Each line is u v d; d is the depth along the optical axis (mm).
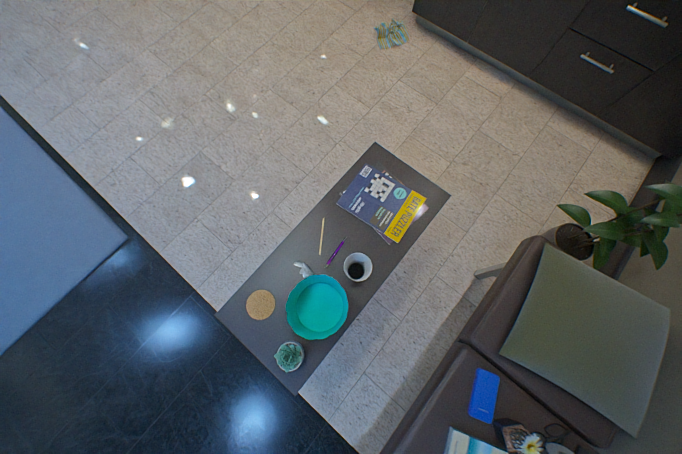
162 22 1878
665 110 1295
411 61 1762
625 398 715
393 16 1877
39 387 1234
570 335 750
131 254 1408
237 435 1174
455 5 1552
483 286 1347
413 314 1311
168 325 1306
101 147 1594
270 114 1651
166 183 1523
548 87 1551
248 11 1902
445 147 1576
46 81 1738
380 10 1895
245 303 896
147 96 1698
